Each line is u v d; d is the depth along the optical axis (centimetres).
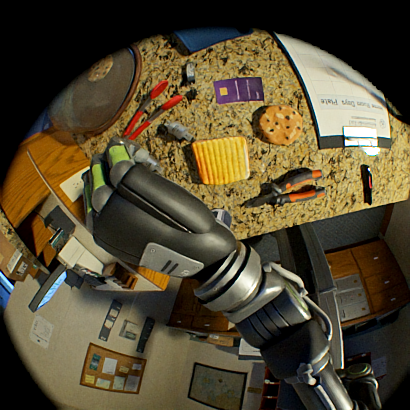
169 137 21.6
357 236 107.9
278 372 8.3
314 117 13.5
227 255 9.5
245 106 15.6
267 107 14.3
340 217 99.1
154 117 16.6
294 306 9.9
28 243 20.2
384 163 12.6
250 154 23.1
